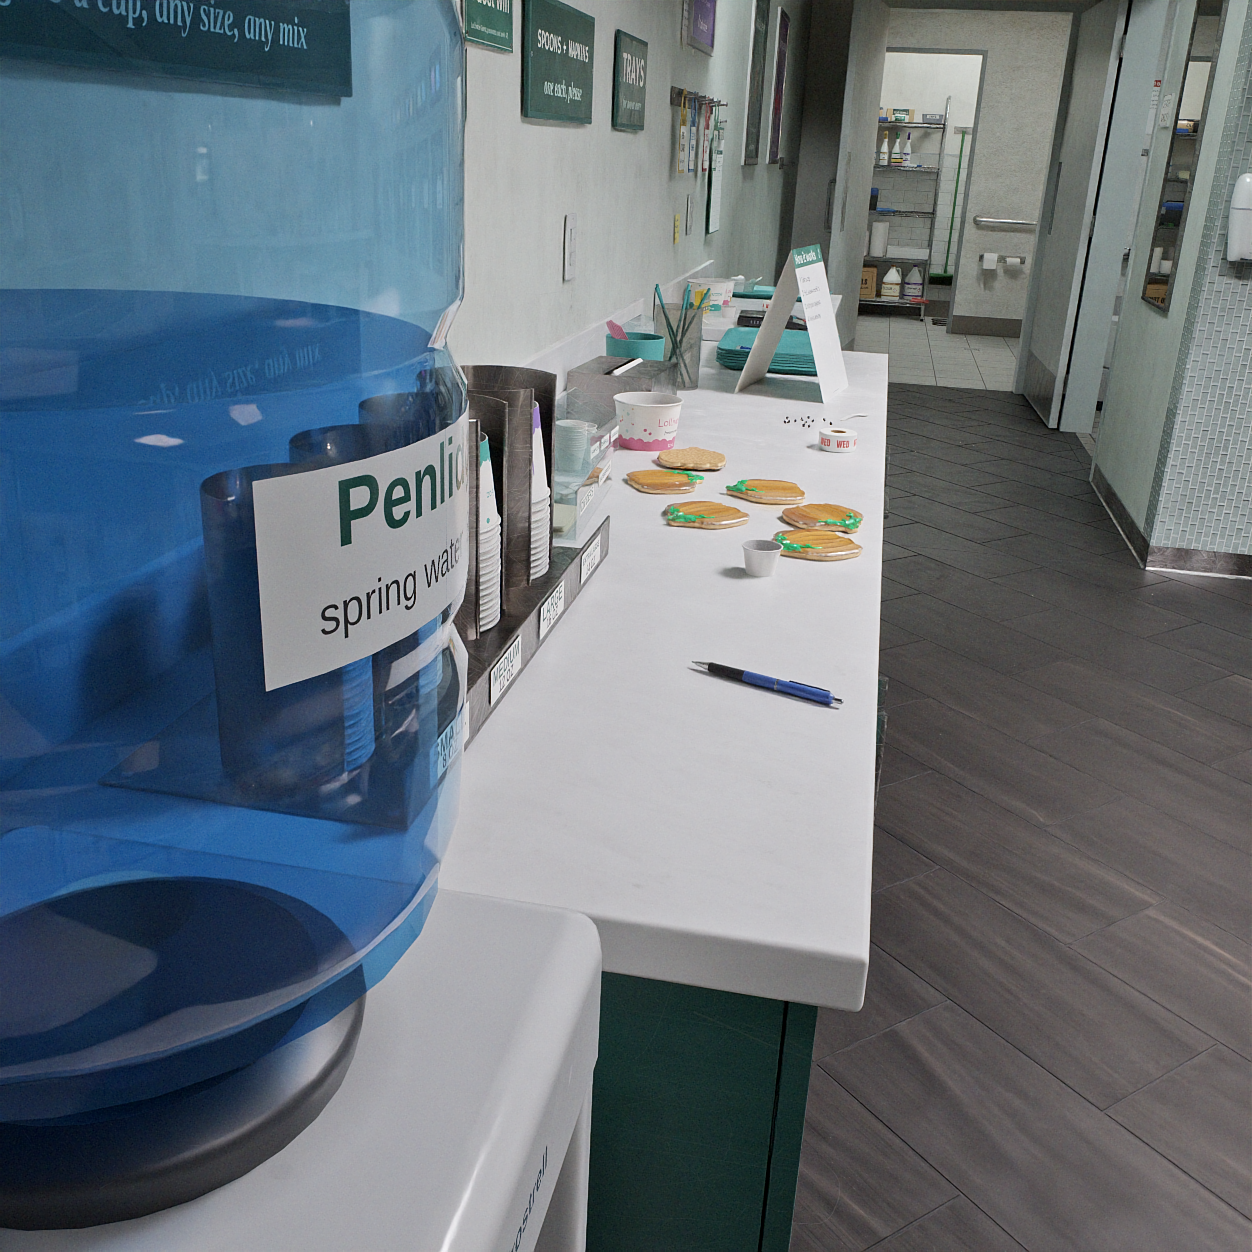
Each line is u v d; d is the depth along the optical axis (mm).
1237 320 4099
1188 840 2647
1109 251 6335
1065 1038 2028
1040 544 4667
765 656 1126
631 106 2625
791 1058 759
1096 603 4062
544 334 2190
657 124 3001
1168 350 4469
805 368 2549
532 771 901
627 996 765
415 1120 468
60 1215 411
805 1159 1760
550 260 2175
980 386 7908
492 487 1124
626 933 735
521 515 1236
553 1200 647
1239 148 3930
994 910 2367
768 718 1003
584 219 2385
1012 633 3769
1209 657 3653
